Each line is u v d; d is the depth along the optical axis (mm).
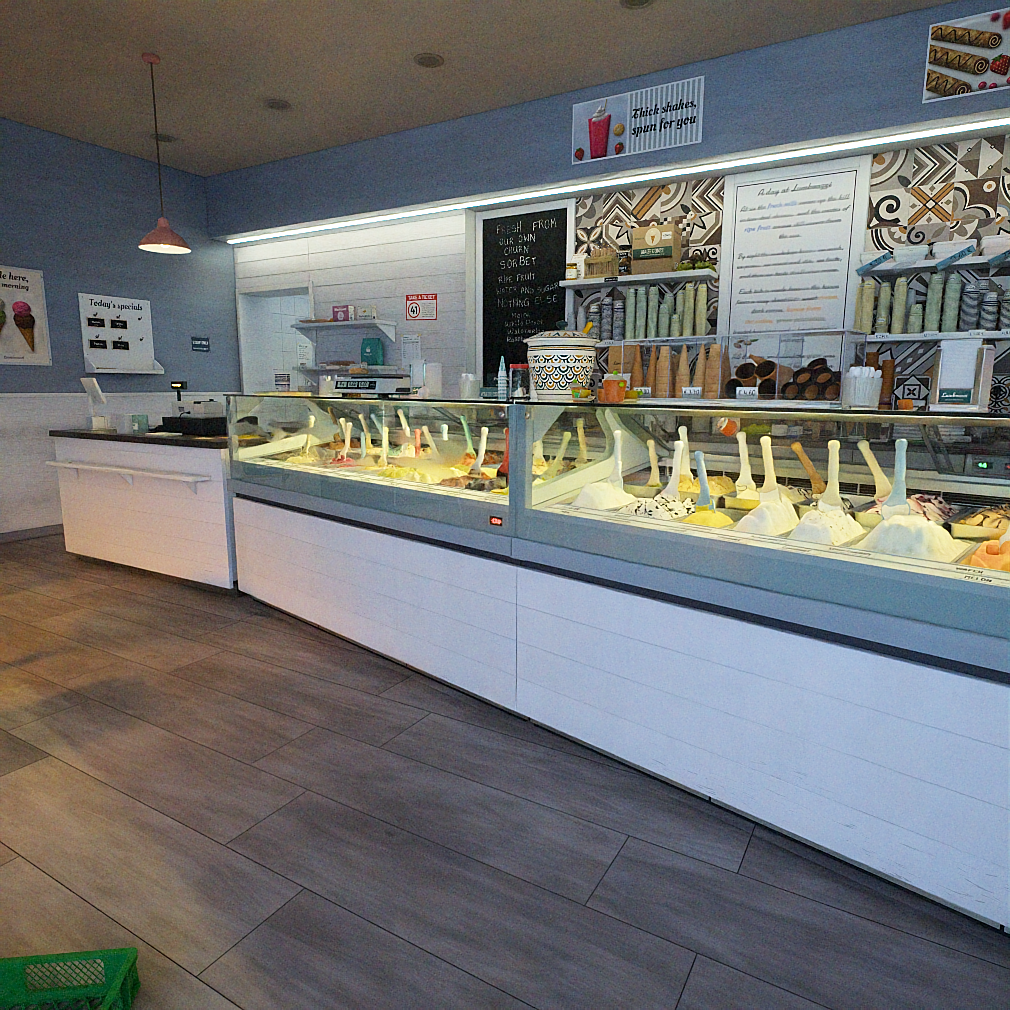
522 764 2258
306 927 1575
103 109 4966
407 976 1446
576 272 5077
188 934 1553
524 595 2364
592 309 5002
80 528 4688
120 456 4321
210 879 1727
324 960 1485
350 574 3096
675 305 4913
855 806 1678
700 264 4569
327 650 3221
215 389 6878
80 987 1400
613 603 2108
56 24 3795
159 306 6298
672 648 1982
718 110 4175
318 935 1552
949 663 1520
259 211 6266
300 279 6505
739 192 4583
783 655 1758
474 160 5071
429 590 2719
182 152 5878
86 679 2893
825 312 4423
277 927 1575
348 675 2945
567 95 4642
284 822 1953
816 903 1655
